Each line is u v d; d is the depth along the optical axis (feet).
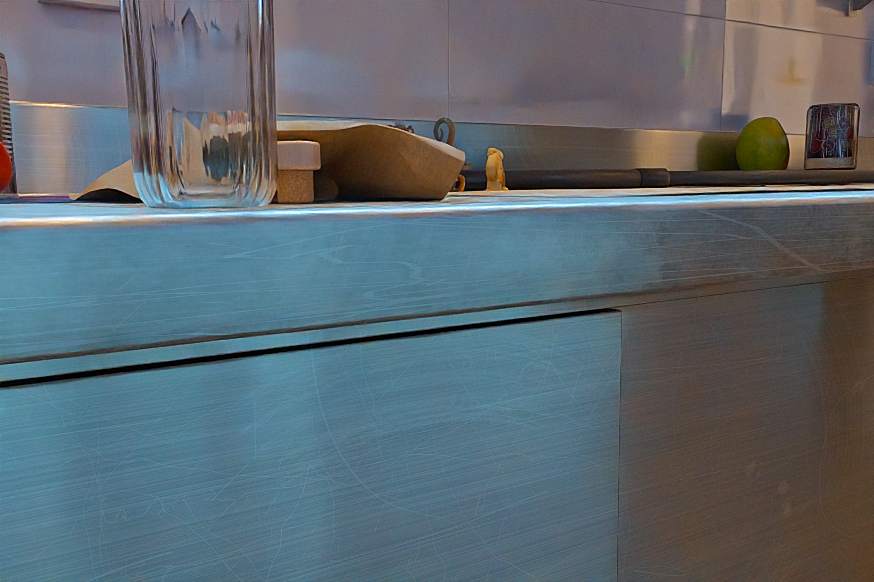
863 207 1.790
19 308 0.915
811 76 5.359
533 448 1.672
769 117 4.752
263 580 1.376
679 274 1.496
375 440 1.466
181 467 1.280
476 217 1.238
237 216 1.044
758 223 1.603
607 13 4.359
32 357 0.928
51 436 1.174
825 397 2.327
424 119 3.819
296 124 1.477
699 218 1.510
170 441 1.266
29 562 1.177
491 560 1.642
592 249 1.374
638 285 1.442
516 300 1.297
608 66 4.403
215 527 1.320
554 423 1.696
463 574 1.607
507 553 1.664
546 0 4.131
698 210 1.506
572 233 1.346
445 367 1.532
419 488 1.529
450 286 1.225
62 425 1.180
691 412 2.023
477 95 3.966
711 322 2.028
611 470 1.802
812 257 1.710
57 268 0.931
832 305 2.299
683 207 1.485
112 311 0.968
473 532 1.610
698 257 1.520
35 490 1.170
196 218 1.015
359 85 3.621
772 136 4.686
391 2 3.664
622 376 1.879
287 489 1.382
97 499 1.217
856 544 2.494
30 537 1.174
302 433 1.386
